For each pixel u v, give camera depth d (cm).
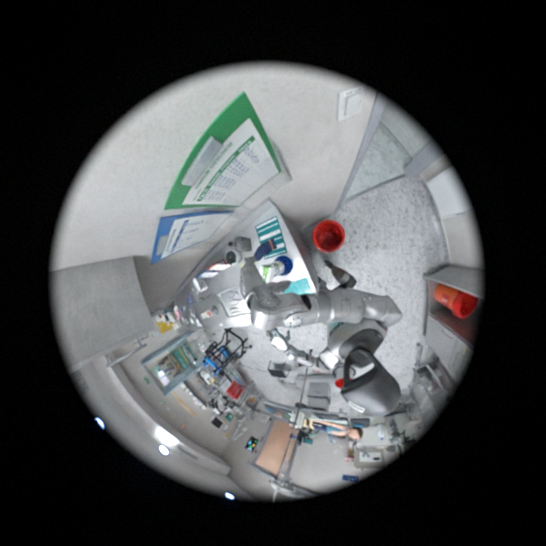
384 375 11.3
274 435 231.0
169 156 11.7
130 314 23.9
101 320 15.2
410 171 42.0
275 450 173.9
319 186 45.5
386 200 71.4
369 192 77.9
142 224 21.8
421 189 44.6
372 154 59.6
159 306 144.6
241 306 75.0
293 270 52.4
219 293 81.9
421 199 48.9
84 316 10.7
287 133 16.3
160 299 110.5
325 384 143.7
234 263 66.4
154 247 21.4
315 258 125.7
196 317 118.9
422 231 58.4
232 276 71.8
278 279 57.2
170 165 13.6
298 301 16.8
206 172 13.8
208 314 86.1
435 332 48.8
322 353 35.3
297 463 117.3
